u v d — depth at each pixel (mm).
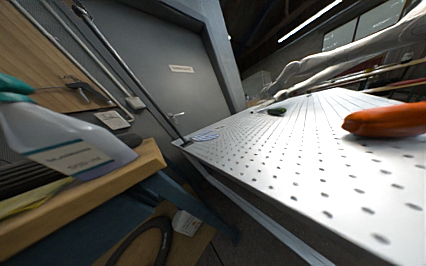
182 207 248
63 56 384
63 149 130
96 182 138
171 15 698
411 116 116
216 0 928
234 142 300
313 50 3627
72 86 387
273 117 459
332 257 356
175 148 757
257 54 4844
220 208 650
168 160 651
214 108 1153
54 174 201
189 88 902
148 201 208
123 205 165
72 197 114
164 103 761
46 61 361
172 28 759
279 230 361
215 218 348
